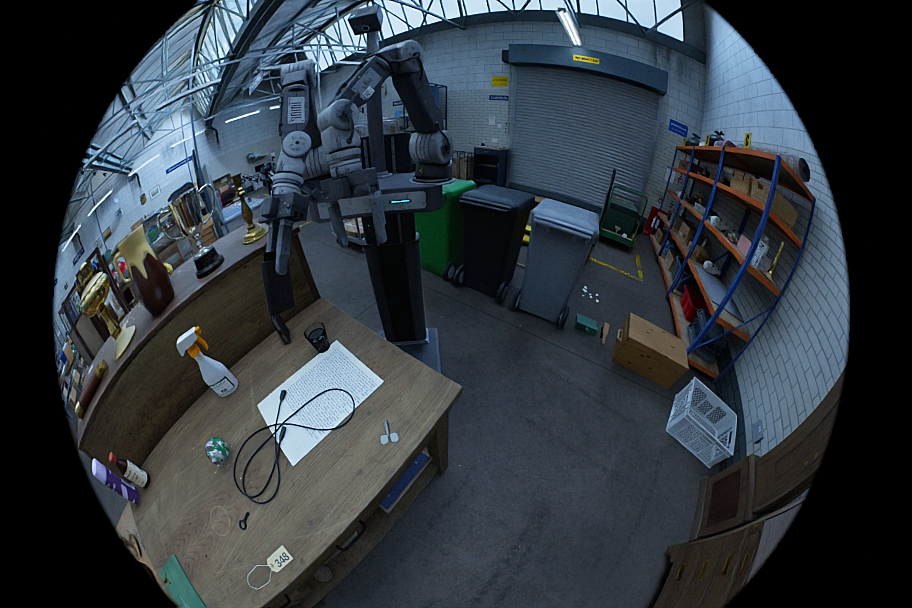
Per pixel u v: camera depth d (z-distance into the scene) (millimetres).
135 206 2971
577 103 3208
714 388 1280
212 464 318
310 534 278
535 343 1761
